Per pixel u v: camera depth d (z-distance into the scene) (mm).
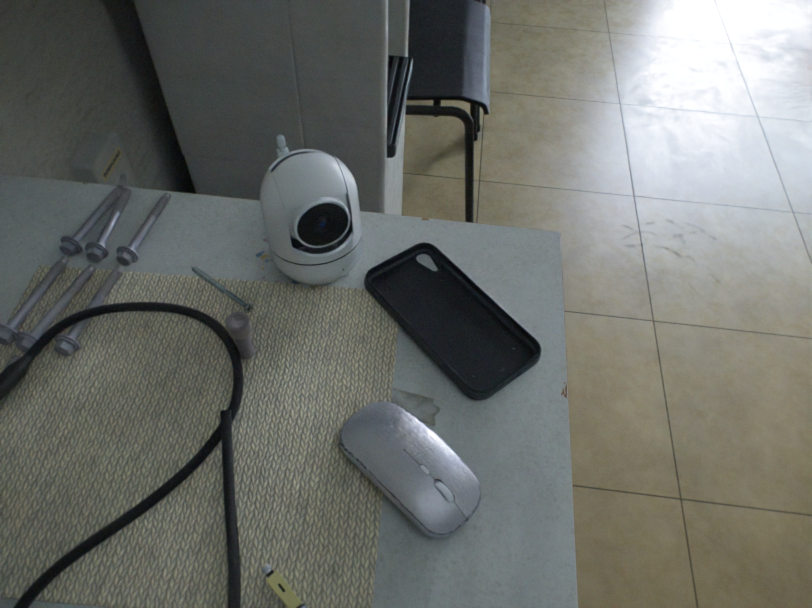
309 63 815
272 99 867
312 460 453
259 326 523
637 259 1660
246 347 490
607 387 1421
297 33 784
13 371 469
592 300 1573
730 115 2056
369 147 913
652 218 1755
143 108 937
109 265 564
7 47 642
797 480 1299
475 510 426
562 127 1994
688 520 1242
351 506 433
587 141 1955
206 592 398
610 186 1831
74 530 419
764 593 1163
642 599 1152
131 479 441
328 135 905
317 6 753
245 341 483
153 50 828
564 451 467
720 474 1302
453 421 479
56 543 413
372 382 493
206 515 427
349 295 545
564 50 2267
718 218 1762
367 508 433
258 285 549
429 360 512
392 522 432
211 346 510
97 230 589
